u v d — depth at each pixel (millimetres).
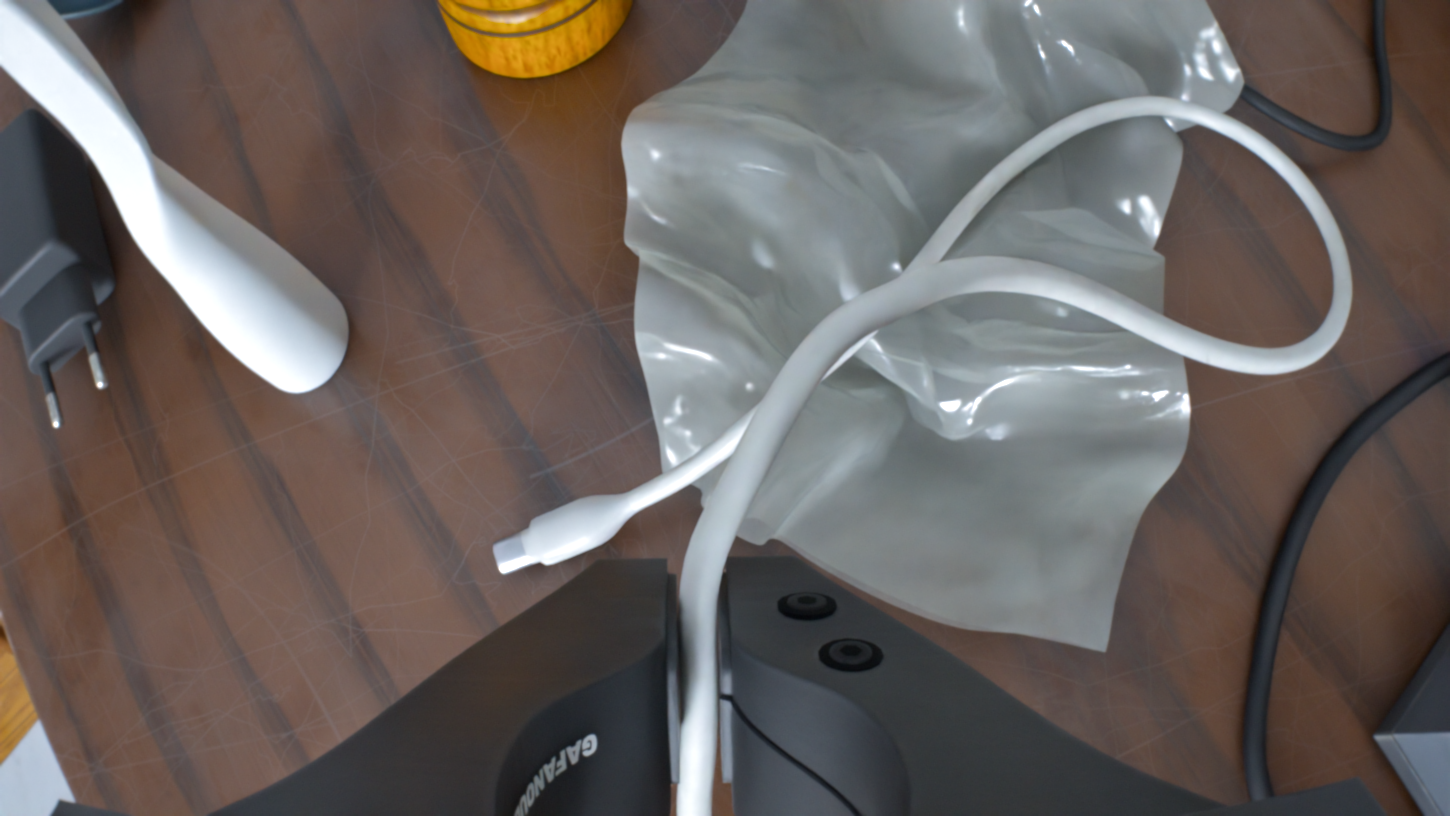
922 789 78
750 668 101
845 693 93
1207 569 236
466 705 90
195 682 239
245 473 251
